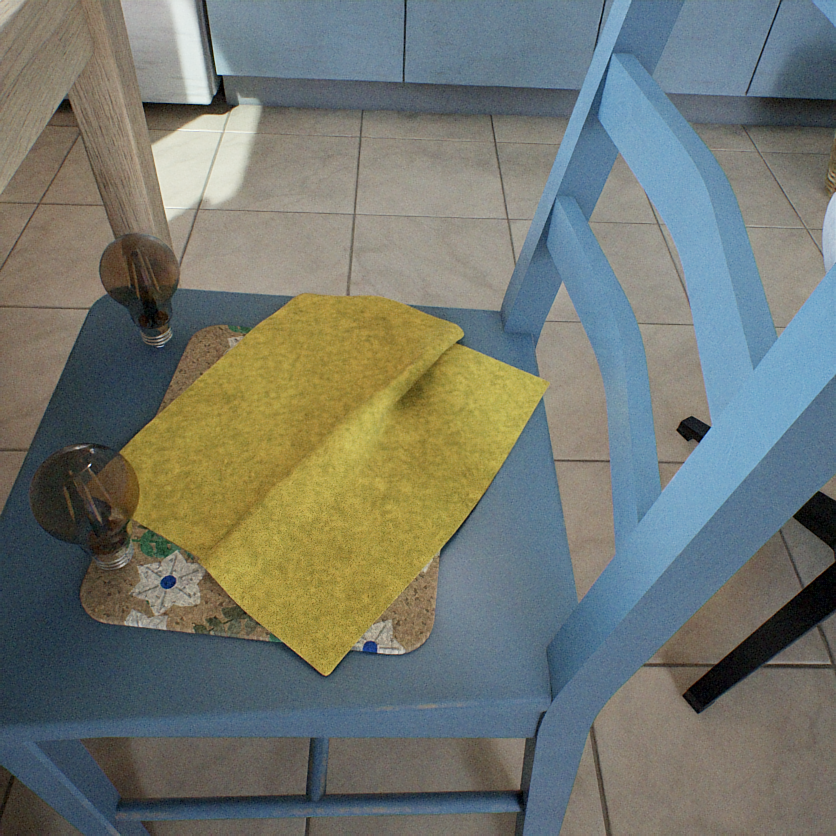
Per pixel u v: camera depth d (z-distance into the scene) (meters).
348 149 1.800
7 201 1.590
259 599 0.493
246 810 0.652
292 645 0.474
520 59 1.786
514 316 0.679
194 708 0.450
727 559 0.344
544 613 0.504
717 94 1.856
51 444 0.578
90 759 0.583
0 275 1.425
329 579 0.506
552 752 0.535
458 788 0.856
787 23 1.735
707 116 1.965
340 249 1.531
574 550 1.077
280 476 0.561
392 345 0.663
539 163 1.799
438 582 0.516
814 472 0.296
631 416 0.434
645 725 0.914
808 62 1.802
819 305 0.268
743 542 0.333
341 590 0.501
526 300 0.666
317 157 1.768
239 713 0.450
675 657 0.975
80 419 0.596
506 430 0.609
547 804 0.631
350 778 0.858
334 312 0.695
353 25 1.723
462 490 0.564
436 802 0.664
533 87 1.901
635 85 0.479
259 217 1.594
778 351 0.288
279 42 1.748
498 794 0.672
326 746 0.694
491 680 0.472
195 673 0.465
